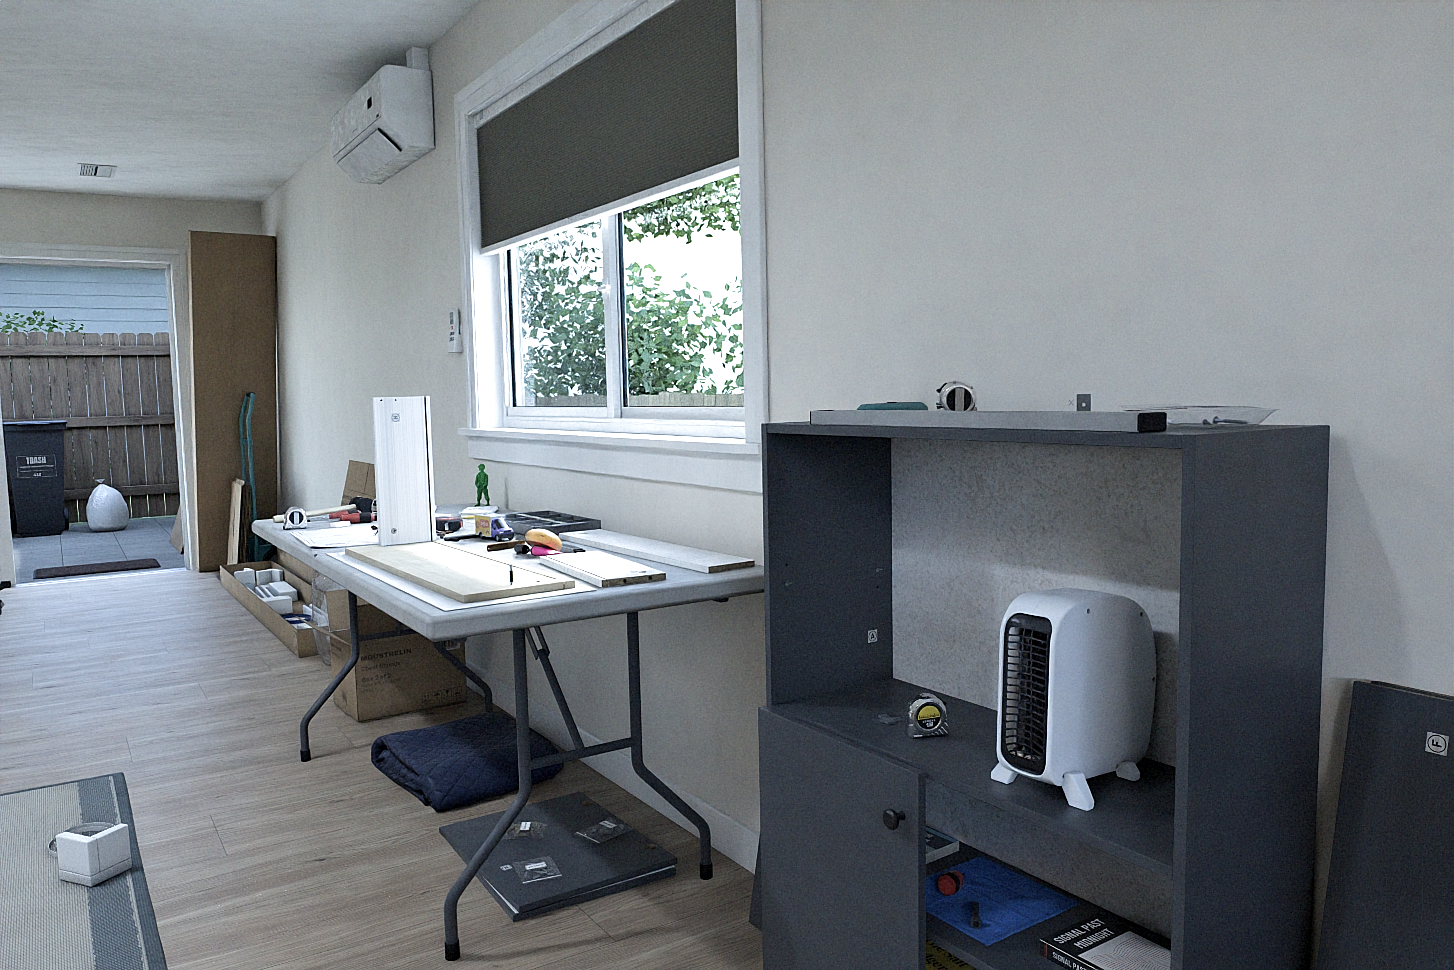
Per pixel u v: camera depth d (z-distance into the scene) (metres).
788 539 1.796
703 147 2.471
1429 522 1.186
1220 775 1.171
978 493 1.742
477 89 3.529
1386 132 1.195
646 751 2.848
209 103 4.595
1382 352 1.216
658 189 2.630
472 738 3.140
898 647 1.935
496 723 3.243
